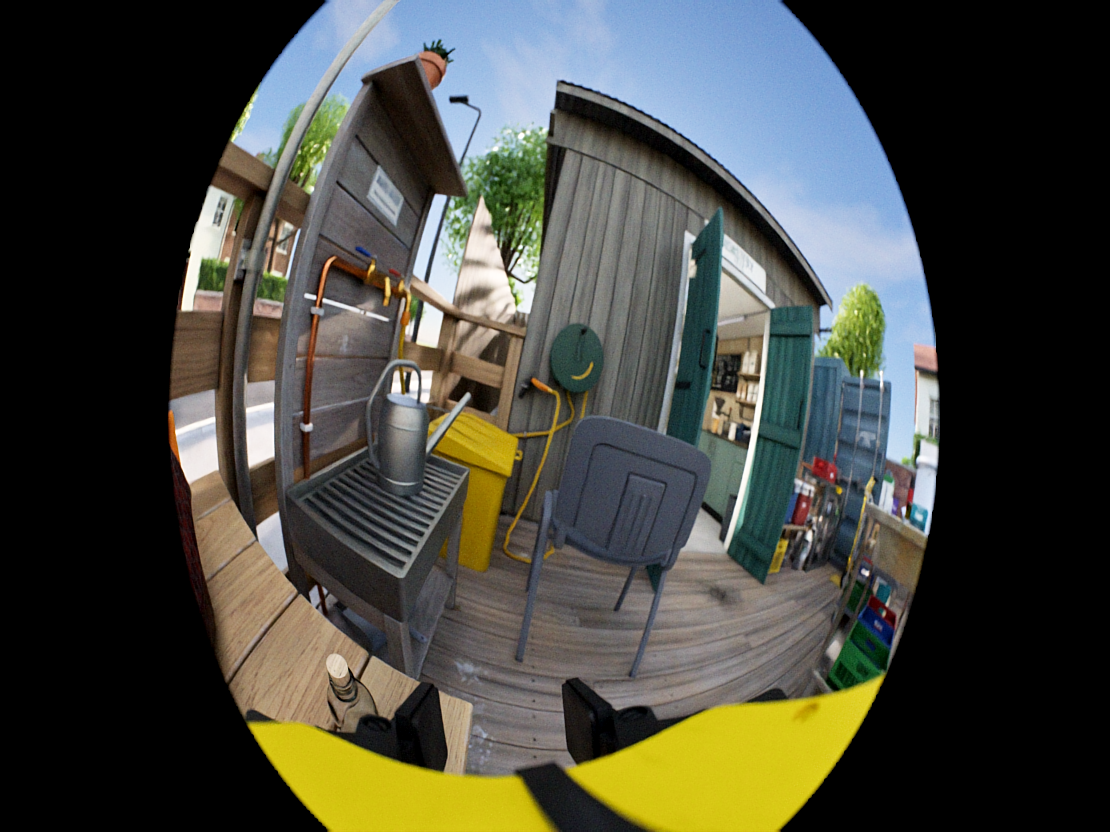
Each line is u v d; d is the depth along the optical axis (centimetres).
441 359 172.3
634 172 177.3
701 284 161.0
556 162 234.6
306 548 36.3
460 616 97.2
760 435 202.6
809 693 44.5
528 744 54.6
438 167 69.6
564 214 178.8
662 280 188.6
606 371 192.0
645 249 185.4
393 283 78.3
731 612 131.0
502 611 110.2
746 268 191.3
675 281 189.4
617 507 75.1
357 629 50.1
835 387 235.5
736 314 313.5
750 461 214.5
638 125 161.0
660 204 182.4
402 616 39.2
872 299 251.9
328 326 48.5
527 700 70.7
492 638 92.9
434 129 51.1
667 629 118.1
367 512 52.2
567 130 169.8
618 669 91.3
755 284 194.1
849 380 200.3
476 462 118.8
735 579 172.5
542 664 87.9
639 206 181.6
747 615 126.9
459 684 67.6
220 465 15.6
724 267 192.1
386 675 16.1
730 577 175.2
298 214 28.5
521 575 138.7
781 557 182.1
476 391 348.8
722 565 194.8
